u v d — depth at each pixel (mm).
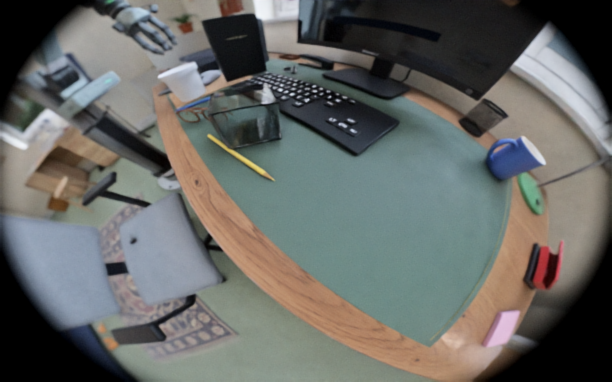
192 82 251
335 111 229
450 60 137
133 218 401
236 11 345
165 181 935
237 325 494
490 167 184
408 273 119
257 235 146
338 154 198
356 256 133
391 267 124
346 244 140
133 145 609
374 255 133
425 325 78
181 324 432
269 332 481
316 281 121
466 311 75
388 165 189
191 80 244
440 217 150
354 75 332
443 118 262
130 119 1176
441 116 267
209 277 327
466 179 178
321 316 99
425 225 146
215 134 222
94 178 1001
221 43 218
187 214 449
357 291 113
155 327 102
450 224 144
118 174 1026
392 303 102
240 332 465
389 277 119
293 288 117
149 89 1048
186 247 368
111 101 826
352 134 199
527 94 114
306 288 117
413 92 324
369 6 125
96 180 986
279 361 345
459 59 124
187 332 402
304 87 269
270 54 540
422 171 185
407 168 187
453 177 180
